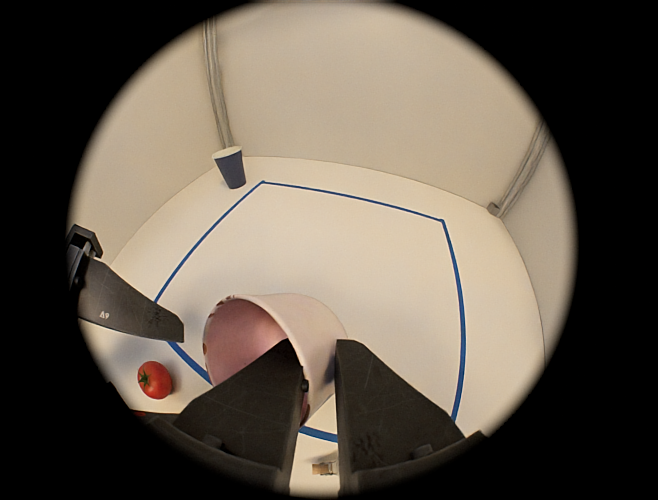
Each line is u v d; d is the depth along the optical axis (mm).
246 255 260
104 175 142
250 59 270
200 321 179
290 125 464
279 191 395
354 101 349
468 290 212
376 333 182
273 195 383
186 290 208
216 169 539
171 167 373
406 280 232
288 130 481
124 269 214
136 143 207
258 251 266
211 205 363
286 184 419
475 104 201
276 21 148
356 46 207
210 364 81
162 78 150
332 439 93
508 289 200
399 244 281
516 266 237
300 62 277
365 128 406
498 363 114
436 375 134
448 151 352
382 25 128
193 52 164
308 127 456
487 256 262
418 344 167
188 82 246
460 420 76
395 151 429
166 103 228
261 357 59
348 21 139
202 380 125
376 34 159
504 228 340
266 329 146
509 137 198
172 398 92
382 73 256
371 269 246
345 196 381
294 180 435
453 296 208
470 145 300
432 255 265
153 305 51
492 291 204
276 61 279
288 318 74
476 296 202
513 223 306
